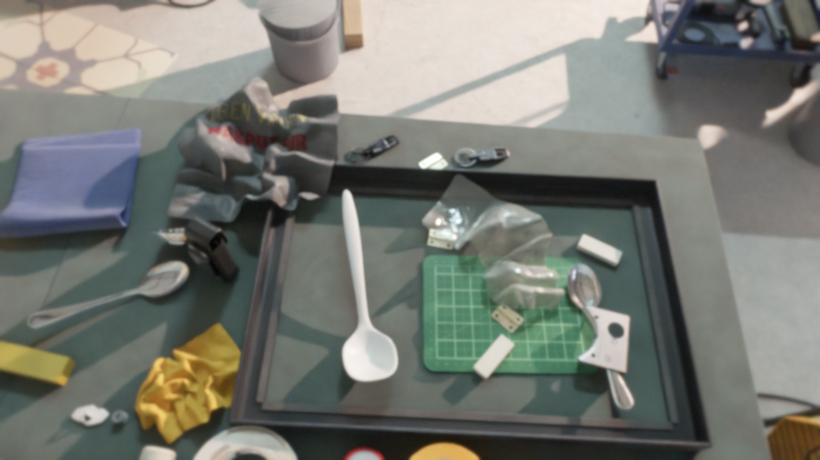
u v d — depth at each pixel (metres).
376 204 0.918
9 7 2.343
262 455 0.731
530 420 0.753
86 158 0.935
